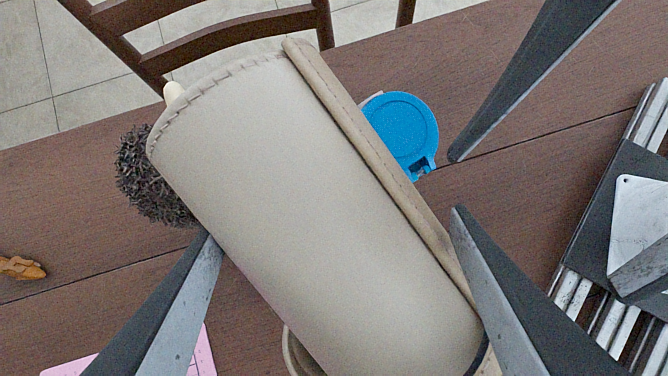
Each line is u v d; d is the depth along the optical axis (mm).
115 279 474
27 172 500
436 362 105
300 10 654
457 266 117
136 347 78
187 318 94
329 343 108
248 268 110
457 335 109
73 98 1323
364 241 101
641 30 499
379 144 118
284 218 97
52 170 499
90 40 1356
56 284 476
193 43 662
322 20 683
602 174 472
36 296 474
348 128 108
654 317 433
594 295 451
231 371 452
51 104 1323
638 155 438
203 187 100
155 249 478
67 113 1315
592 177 472
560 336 71
